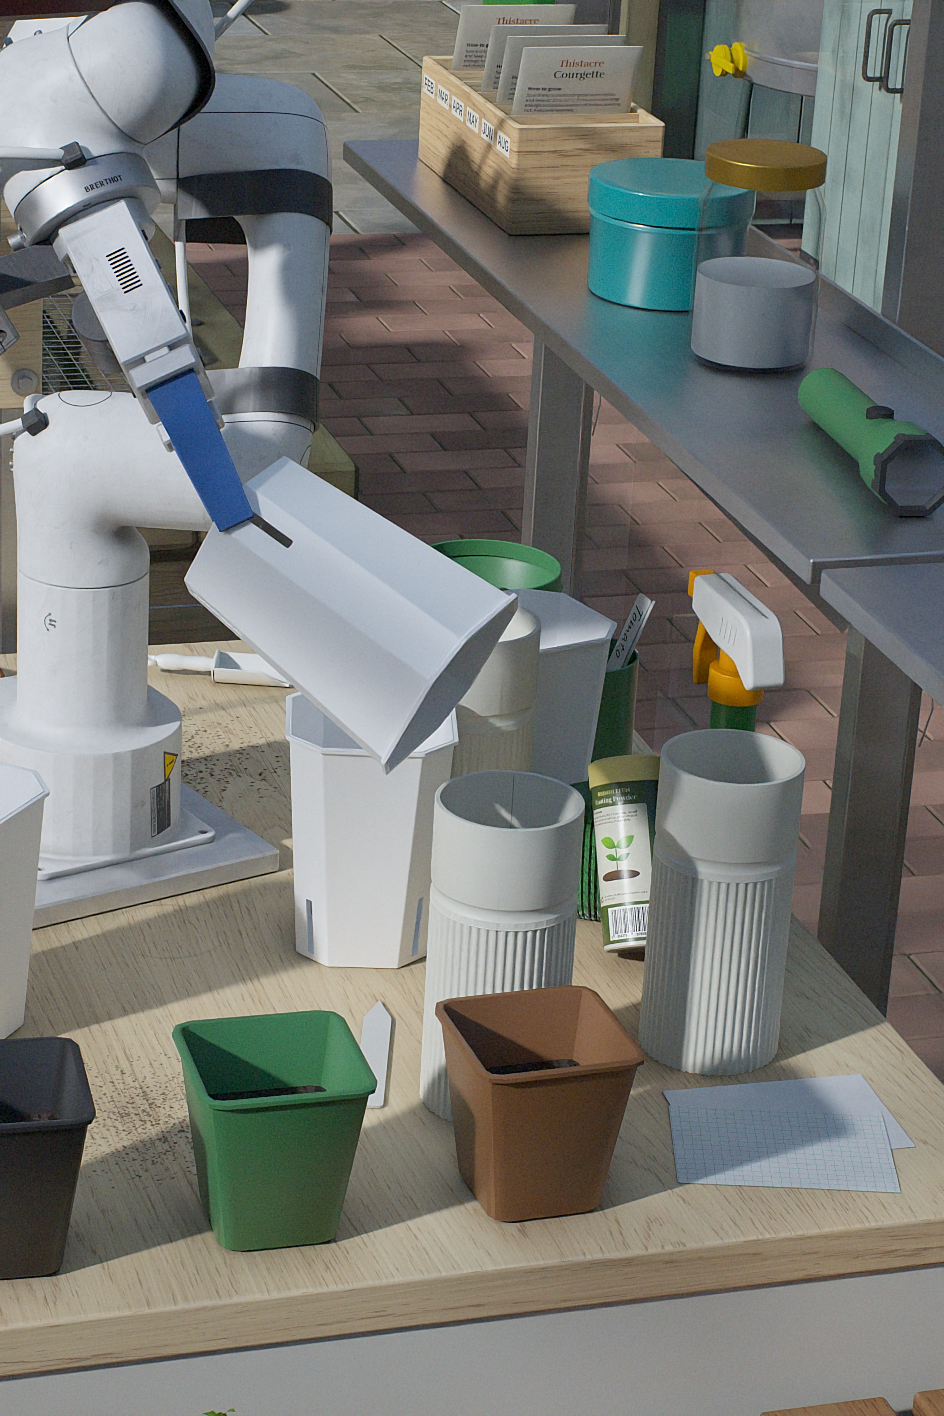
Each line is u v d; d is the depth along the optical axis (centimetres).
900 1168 182.5
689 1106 187.4
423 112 231.0
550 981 181.7
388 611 172.7
